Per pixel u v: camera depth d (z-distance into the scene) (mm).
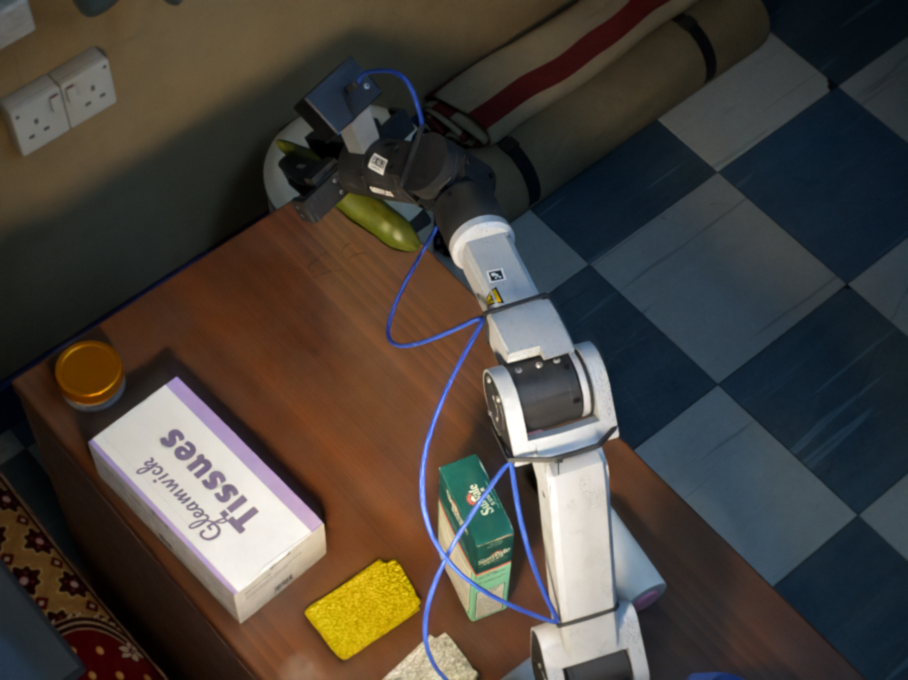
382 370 1888
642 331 2812
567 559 1461
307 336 1908
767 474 2681
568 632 1511
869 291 2862
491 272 1485
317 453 1833
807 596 2576
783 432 2720
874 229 2927
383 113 2555
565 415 1429
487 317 1486
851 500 2660
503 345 1431
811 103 3067
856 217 2940
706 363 2783
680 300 2845
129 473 1736
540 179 2849
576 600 1491
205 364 1887
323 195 1654
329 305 1930
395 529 1789
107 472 1770
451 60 2855
